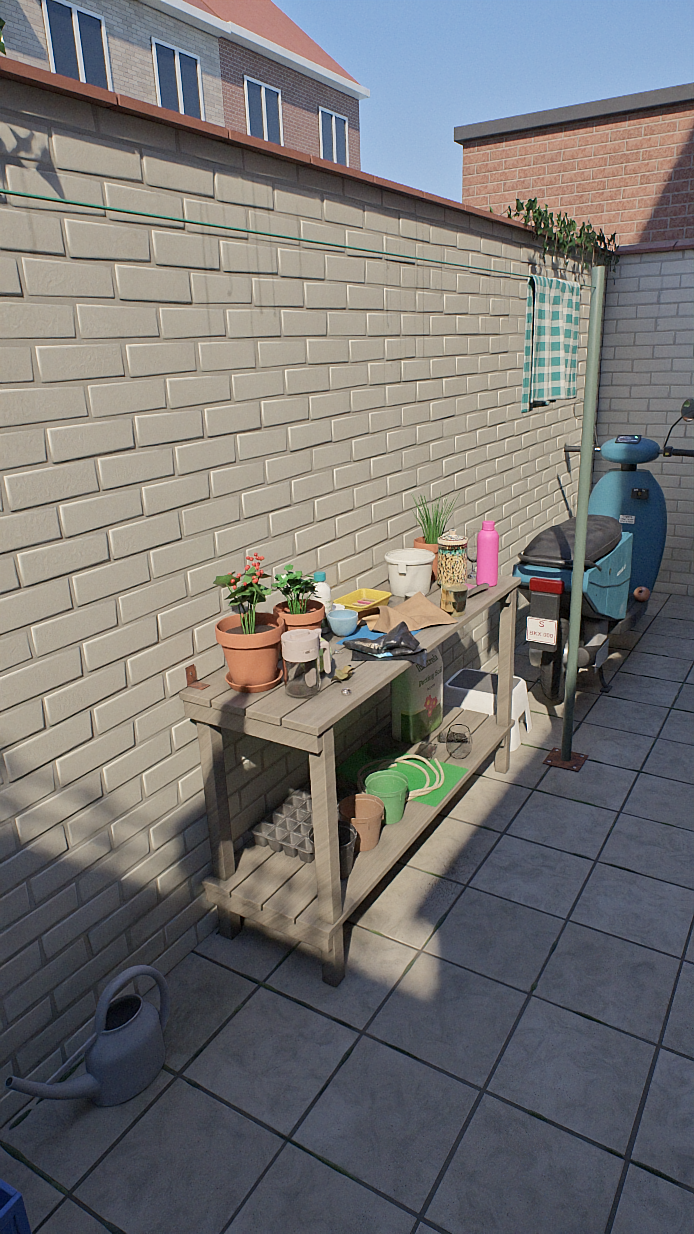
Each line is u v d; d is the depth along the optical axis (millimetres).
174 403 1774
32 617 1534
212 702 1866
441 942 2134
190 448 1839
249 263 1918
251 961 2090
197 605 1942
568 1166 1544
